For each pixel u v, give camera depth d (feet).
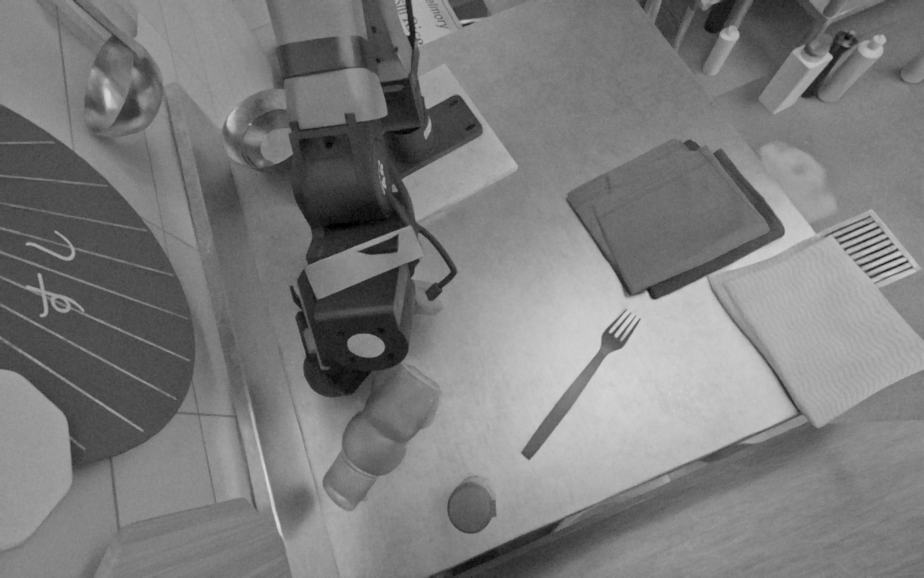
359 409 1.775
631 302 1.783
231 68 3.270
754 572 0.841
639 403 1.663
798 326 1.664
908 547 0.718
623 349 1.730
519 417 1.696
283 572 1.152
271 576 1.100
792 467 1.324
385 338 1.033
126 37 1.250
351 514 1.658
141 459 1.068
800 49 4.165
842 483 1.064
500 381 1.746
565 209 1.941
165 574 0.816
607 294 1.804
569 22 2.258
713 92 4.847
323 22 0.885
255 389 1.565
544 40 2.241
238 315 1.668
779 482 1.248
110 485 0.962
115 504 0.955
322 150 0.996
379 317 0.985
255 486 1.411
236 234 1.953
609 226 1.853
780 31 4.990
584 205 1.912
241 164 2.010
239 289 1.763
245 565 1.028
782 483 1.231
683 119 2.012
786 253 1.754
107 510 0.931
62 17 1.497
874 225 4.206
